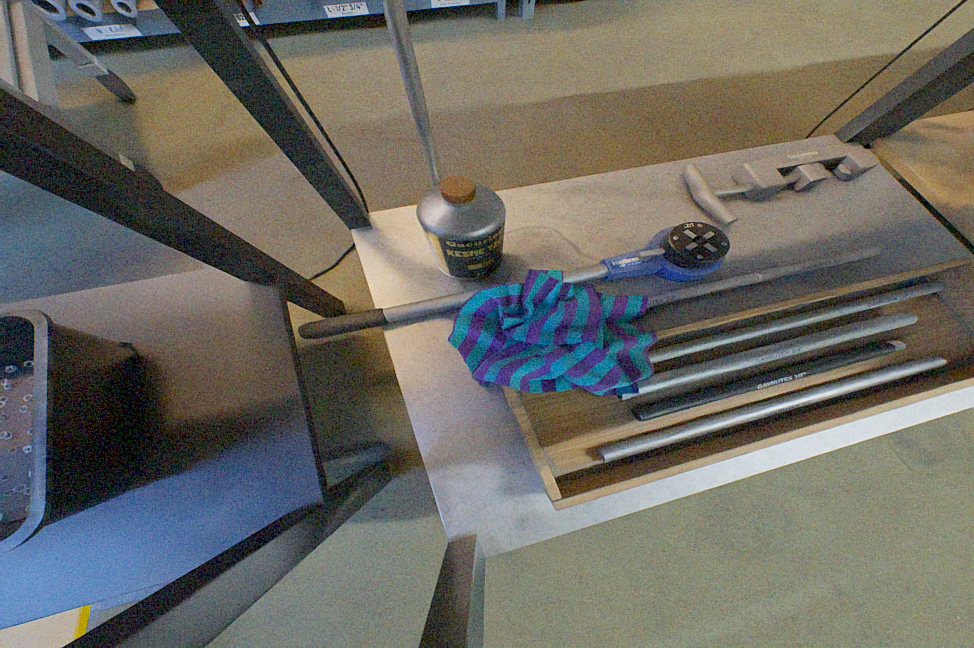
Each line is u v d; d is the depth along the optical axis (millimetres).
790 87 908
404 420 560
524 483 383
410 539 500
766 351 418
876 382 416
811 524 531
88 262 636
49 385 267
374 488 450
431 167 482
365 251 482
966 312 468
